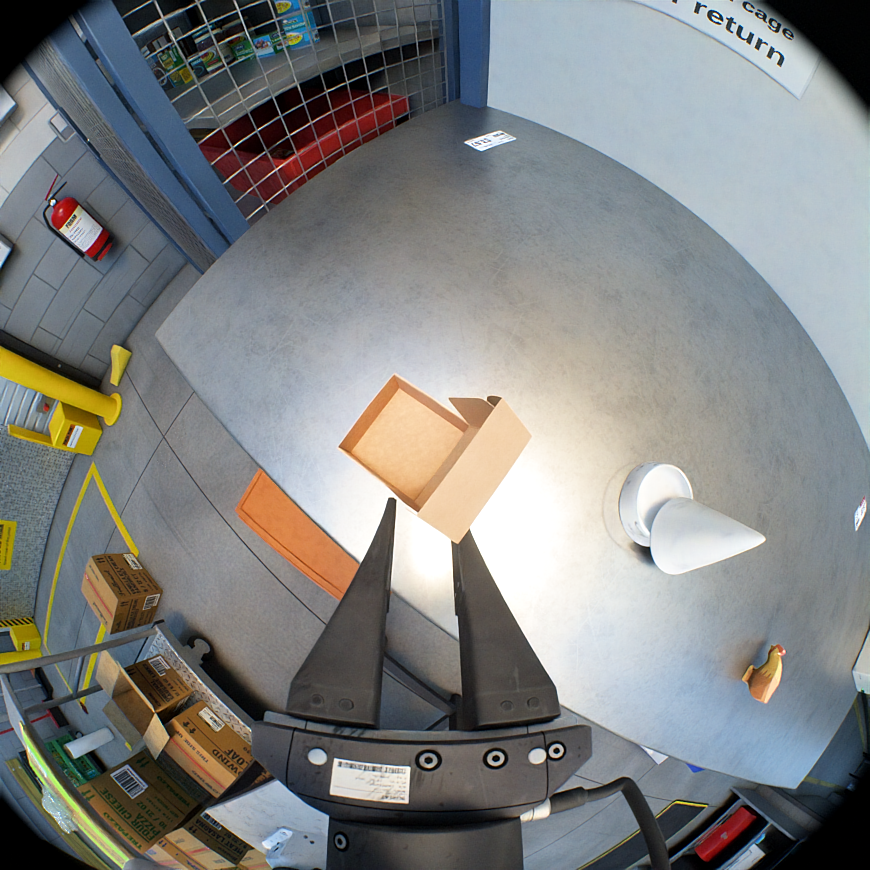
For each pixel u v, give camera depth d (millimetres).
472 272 288
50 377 828
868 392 175
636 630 219
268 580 1115
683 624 214
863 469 204
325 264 300
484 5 158
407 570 243
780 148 105
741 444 240
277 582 1112
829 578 187
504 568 239
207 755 583
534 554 239
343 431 266
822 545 201
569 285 280
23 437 827
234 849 419
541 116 328
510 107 341
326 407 271
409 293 287
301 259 305
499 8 160
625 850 595
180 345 297
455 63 429
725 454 240
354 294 290
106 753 856
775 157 121
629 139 273
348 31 375
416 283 288
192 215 390
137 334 1400
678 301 272
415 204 311
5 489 785
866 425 199
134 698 676
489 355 271
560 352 268
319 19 371
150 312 1421
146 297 1369
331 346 281
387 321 282
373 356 277
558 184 310
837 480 212
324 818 299
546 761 68
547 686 97
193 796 554
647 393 256
